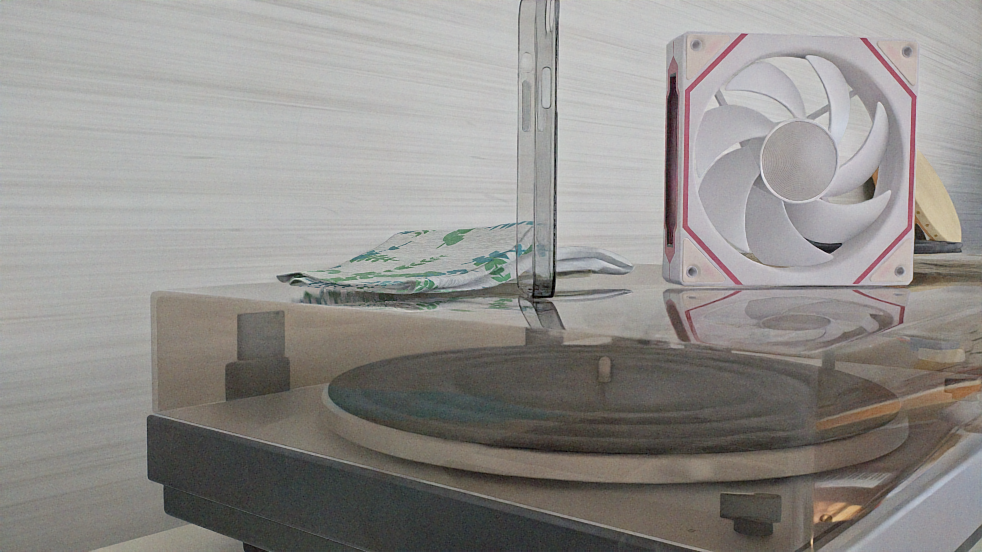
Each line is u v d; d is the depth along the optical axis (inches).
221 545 20.41
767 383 20.07
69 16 23.60
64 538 24.09
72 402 24.09
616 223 42.50
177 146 25.99
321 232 29.90
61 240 23.70
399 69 32.11
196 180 26.48
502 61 36.12
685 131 20.80
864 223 21.89
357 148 30.86
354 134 30.74
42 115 23.21
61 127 23.58
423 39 32.90
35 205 23.18
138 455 25.53
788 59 55.38
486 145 35.64
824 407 17.58
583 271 23.04
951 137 80.57
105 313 24.65
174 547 20.27
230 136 27.24
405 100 32.38
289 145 28.82
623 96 42.48
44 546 23.72
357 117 30.80
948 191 80.60
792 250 21.59
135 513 25.53
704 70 20.79
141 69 25.10
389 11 31.65
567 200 39.64
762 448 14.85
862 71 21.35
